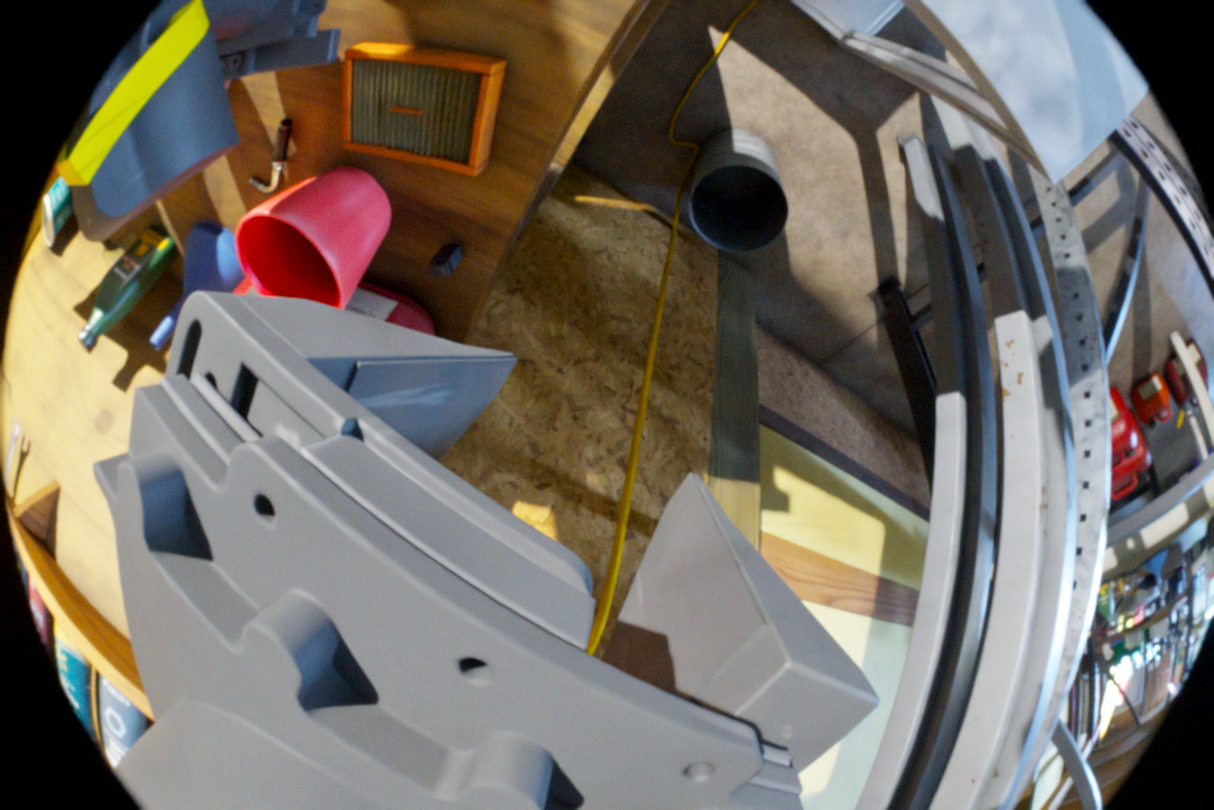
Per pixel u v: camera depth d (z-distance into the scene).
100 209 0.051
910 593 1.201
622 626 0.097
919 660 0.416
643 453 0.728
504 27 0.193
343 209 0.250
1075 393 0.476
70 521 0.206
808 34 0.696
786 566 0.976
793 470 1.160
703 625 0.068
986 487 0.484
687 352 0.909
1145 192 0.374
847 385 1.556
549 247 0.856
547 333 0.746
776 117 0.885
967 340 0.578
